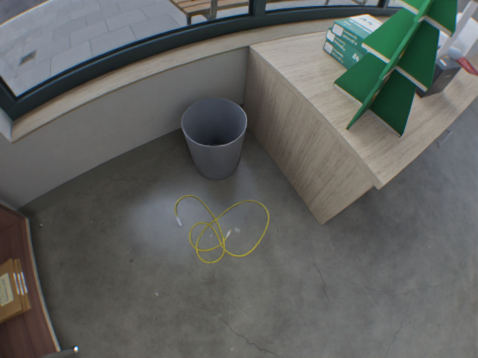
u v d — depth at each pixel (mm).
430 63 444
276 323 788
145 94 807
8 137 580
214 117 1004
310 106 713
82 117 720
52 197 917
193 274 868
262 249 929
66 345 668
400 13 425
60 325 705
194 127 988
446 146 1284
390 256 921
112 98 736
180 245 920
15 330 561
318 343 748
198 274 869
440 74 654
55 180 859
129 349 702
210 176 1032
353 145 629
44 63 1540
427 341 715
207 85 940
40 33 1866
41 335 576
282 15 925
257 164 1122
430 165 1189
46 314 626
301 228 979
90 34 1744
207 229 959
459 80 940
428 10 364
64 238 888
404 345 719
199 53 805
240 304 821
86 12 2041
